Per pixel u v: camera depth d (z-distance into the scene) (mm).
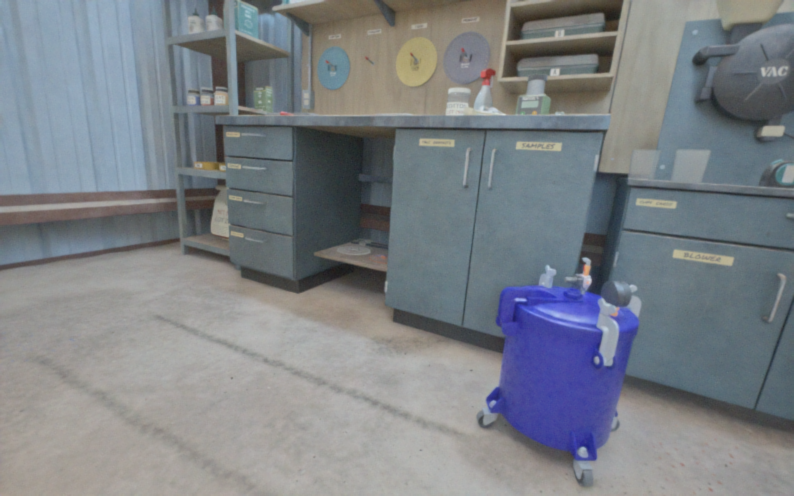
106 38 2180
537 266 1263
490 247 1330
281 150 1726
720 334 1086
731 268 1045
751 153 1245
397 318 1657
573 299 930
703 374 1124
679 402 1205
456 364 1348
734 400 1099
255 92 2331
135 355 1270
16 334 1355
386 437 968
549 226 1221
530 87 1335
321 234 1989
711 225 1049
